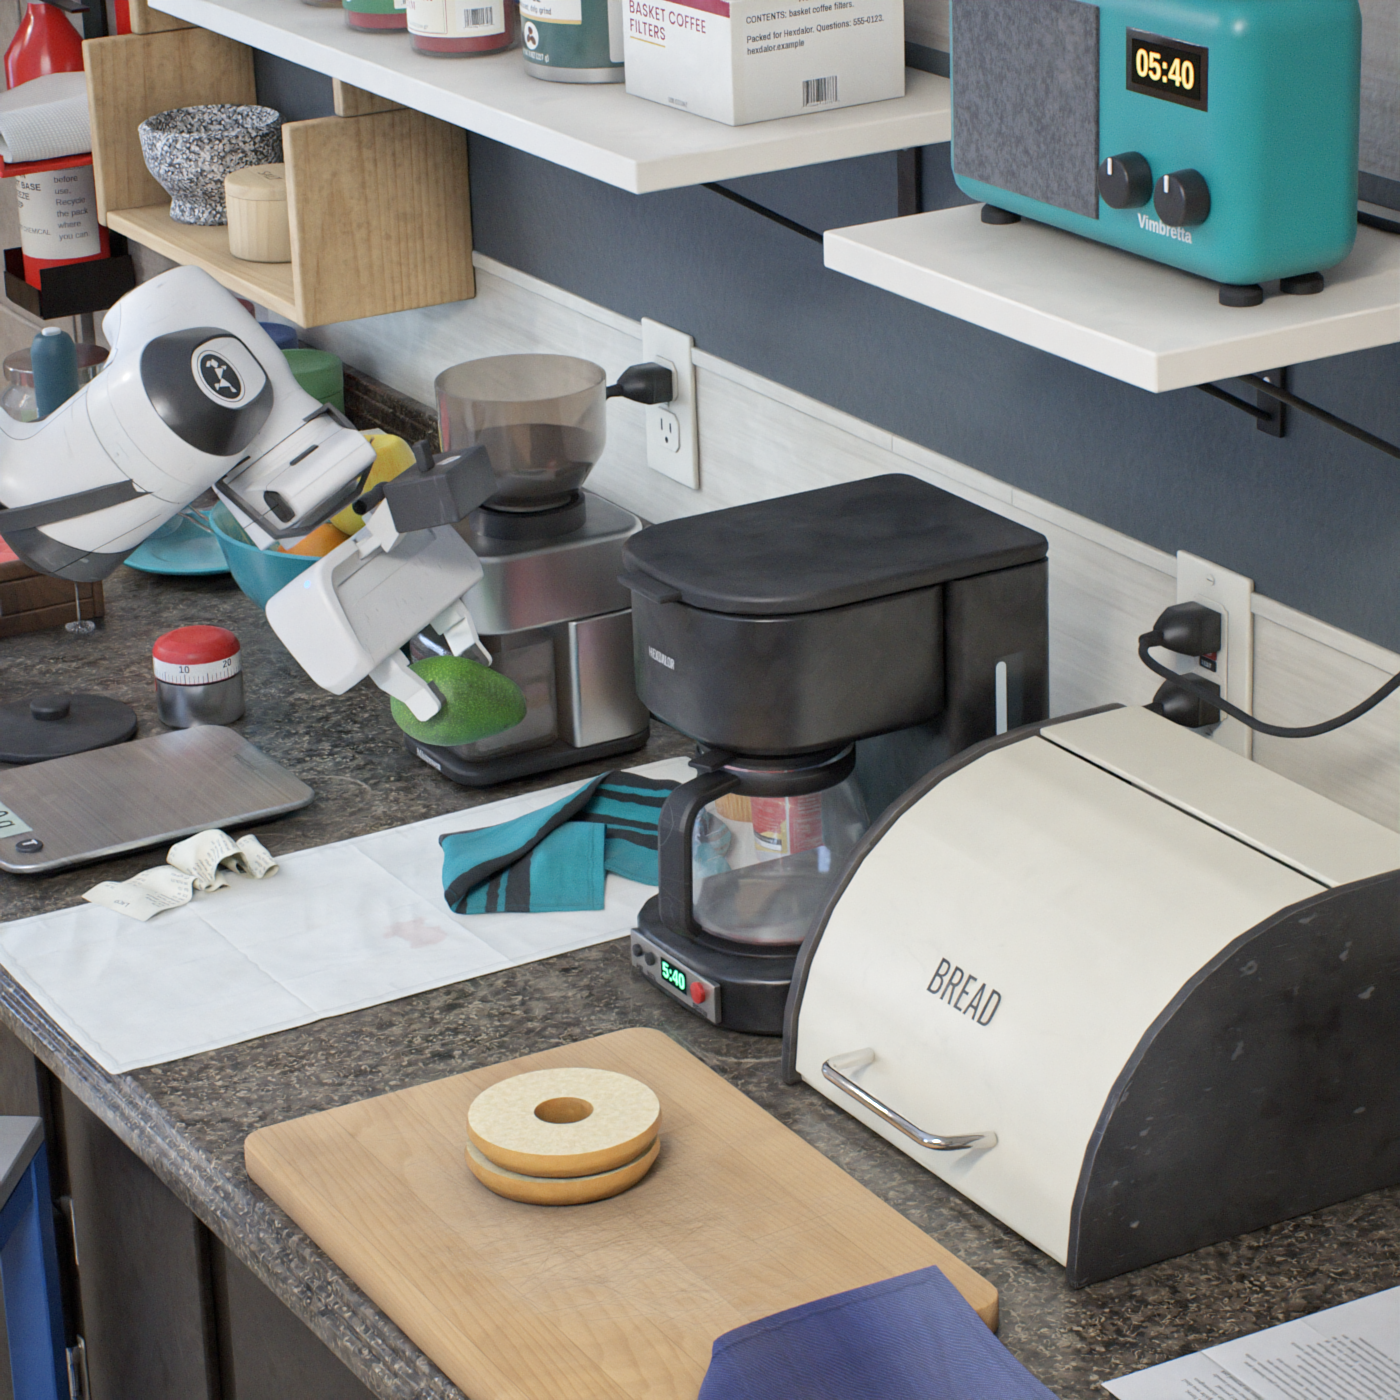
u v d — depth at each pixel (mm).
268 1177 2152
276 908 2520
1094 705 2485
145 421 2401
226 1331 2318
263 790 2663
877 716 2265
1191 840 2128
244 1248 2156
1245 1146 2061
